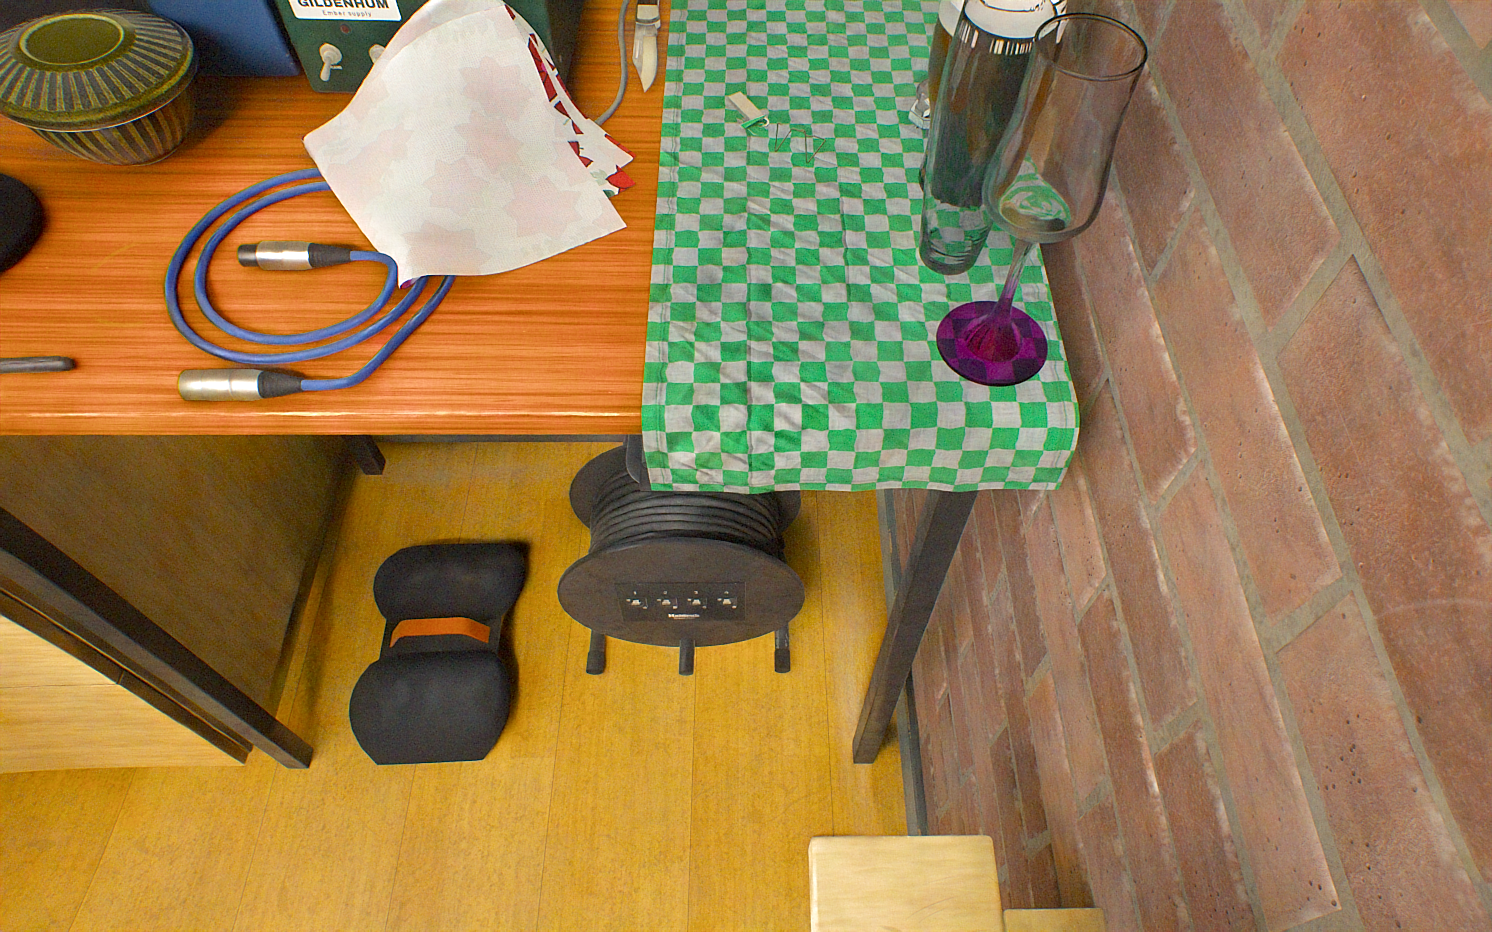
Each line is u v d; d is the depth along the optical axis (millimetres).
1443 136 324
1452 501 318
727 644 1462
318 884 1264
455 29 697
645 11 816
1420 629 332
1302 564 407
